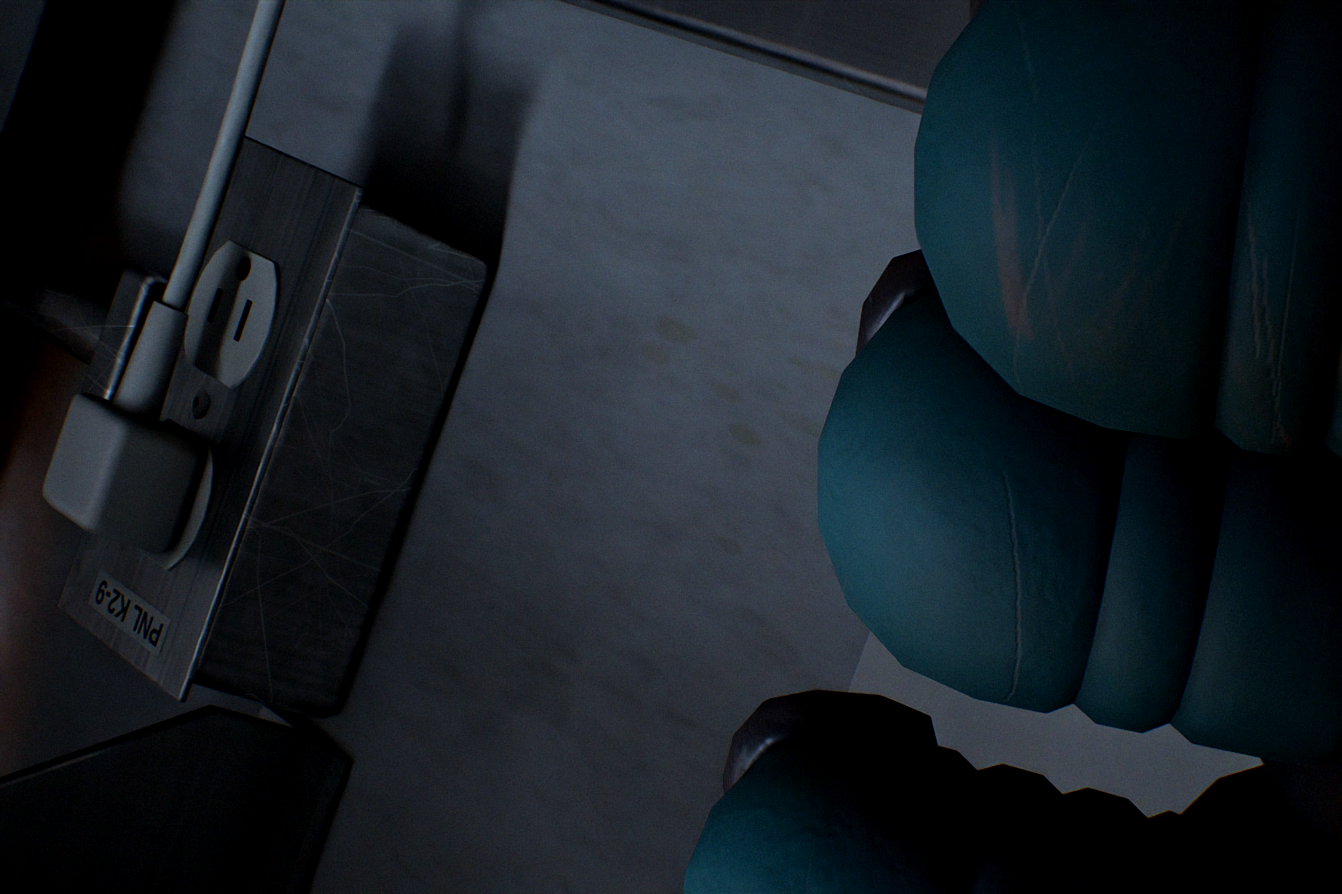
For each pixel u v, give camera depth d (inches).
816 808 4.06
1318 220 3.05
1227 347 3.15
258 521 23.87
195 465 24.02
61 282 27.86
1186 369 3.16
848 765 4.13
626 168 23.92
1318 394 3.16
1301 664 3.69
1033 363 3.25
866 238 21.66
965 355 3.74
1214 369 3.18
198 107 29.10
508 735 23.32
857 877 4.00
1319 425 3.21
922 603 3.77
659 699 22.13
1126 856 4.07
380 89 26.81
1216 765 18.19
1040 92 3.14
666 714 22.03
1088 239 3.12
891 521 3.76
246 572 23.92
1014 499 3.68
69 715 28.19
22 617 29.27
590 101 24.48
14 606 29.44
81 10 31.37
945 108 3.26
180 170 29.07
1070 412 3.33
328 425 24.07
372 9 27.22
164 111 29.57
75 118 30.90
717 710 21.64
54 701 28.45
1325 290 3.07
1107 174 3.10
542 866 22.65
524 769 23.08
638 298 23.42
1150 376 3.19
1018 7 3.23
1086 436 3.68
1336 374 3.14
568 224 24.30
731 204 22.86
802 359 21.86
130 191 29.69
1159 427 3.29
